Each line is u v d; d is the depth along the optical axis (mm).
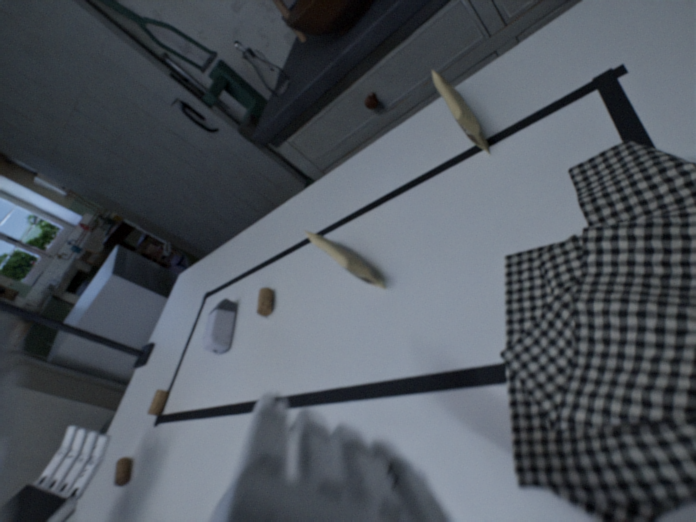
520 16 694
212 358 682
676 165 265
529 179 372
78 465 555
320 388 436
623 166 301
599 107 356
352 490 127
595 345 243
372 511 92
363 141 968
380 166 599
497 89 483
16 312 803
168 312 1026
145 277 2019
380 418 355
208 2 1268
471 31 725
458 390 313
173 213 1972
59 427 1500
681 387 193
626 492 198
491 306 331
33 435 1438
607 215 291
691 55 316
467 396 305
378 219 527
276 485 86
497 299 330
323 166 1055
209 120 1482
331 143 986
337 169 711
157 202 1914
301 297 568
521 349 291
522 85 452
